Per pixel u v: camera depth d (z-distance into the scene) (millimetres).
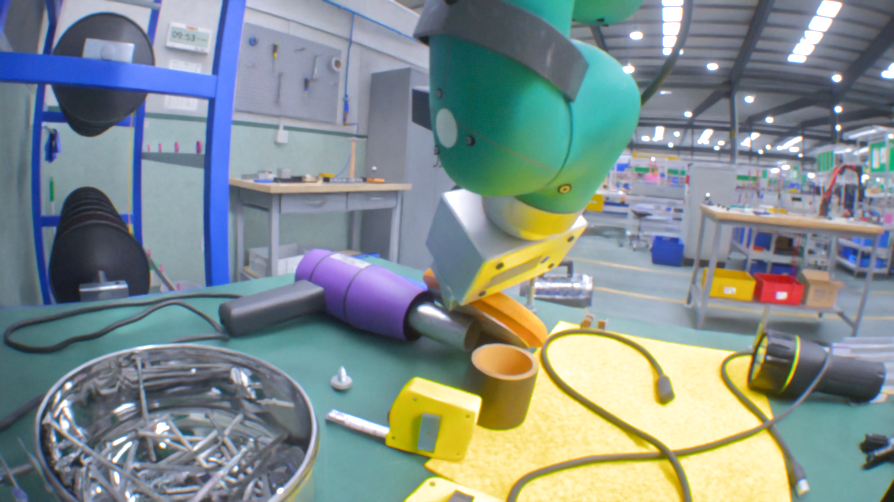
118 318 328
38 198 827
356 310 373
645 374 266
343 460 192
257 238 2433
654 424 190
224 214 555
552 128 137
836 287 964
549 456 184
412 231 3011
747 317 1676
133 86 423
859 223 766
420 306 352
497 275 230
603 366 297
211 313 398
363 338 383
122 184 1704
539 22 113
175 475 136
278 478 165
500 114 135
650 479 135
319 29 2675
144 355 188
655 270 3213
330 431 222
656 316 2044
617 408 224
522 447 198
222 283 555
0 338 195
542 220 197
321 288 407
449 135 160
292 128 2594
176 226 1978
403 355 348
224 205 554
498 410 221
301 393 177
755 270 2508
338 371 281
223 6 532
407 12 3480
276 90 2433
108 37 456
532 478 156
